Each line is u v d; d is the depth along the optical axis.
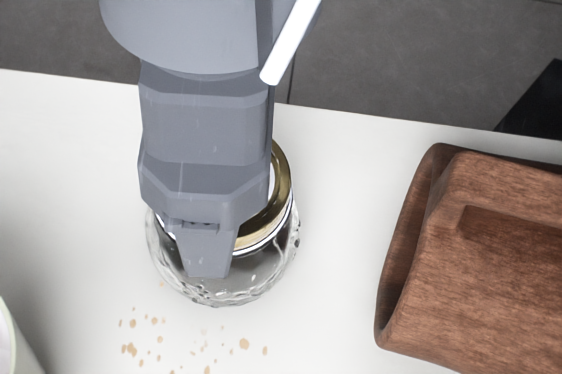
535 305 0.414
